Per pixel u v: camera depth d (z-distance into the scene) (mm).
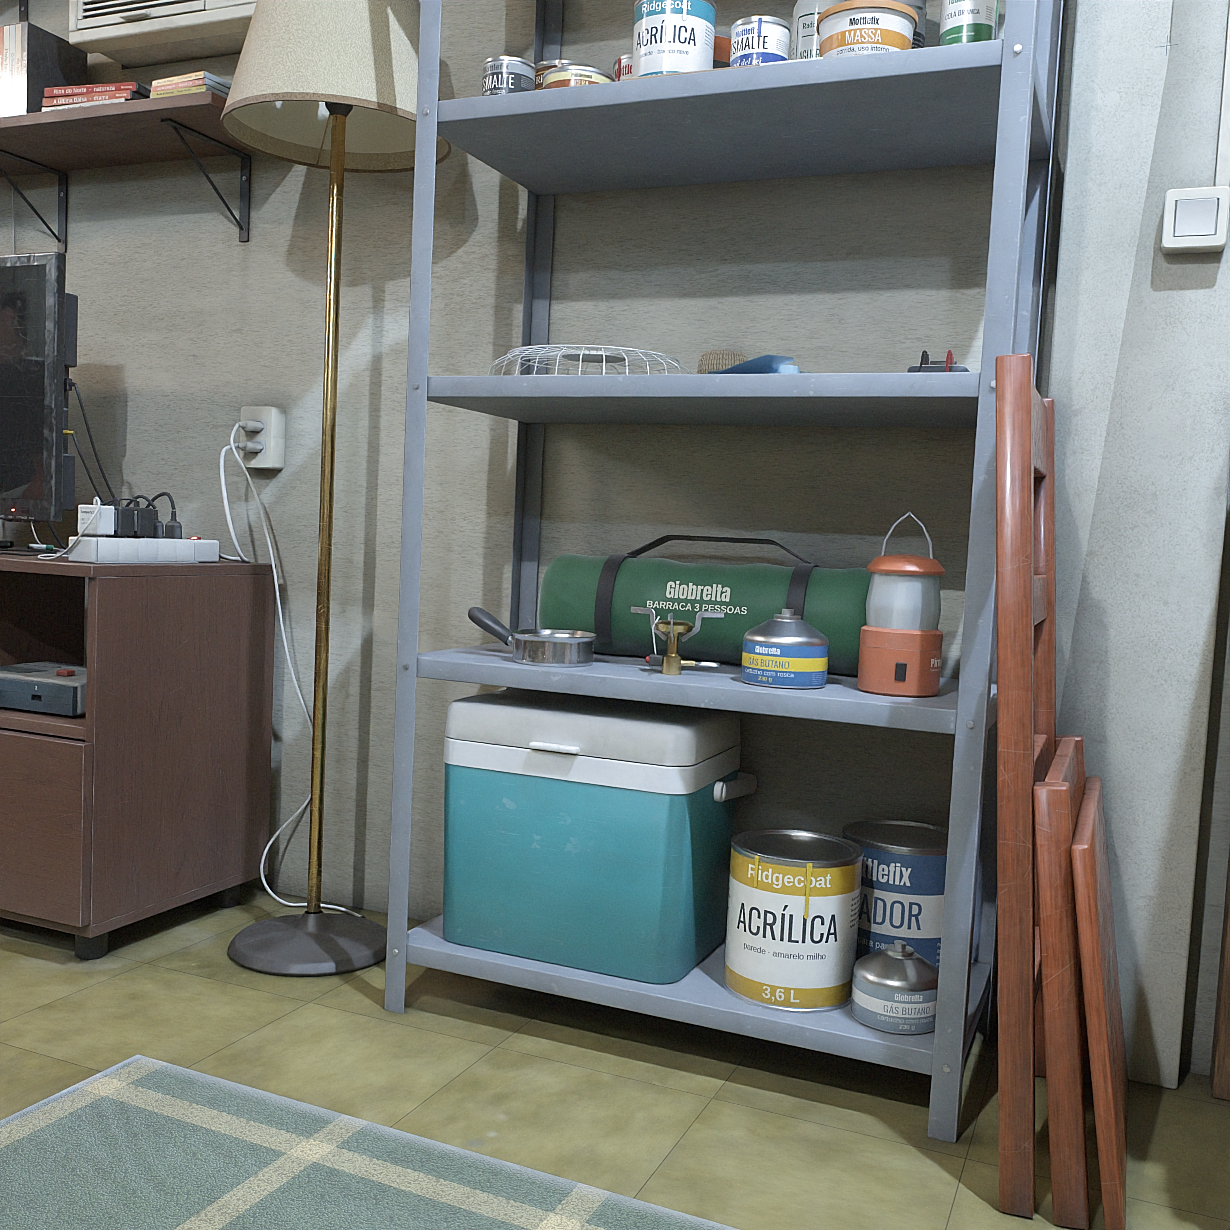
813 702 1450
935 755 1747
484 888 1673
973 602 1369
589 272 1925
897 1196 1285
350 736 2147
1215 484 1522
